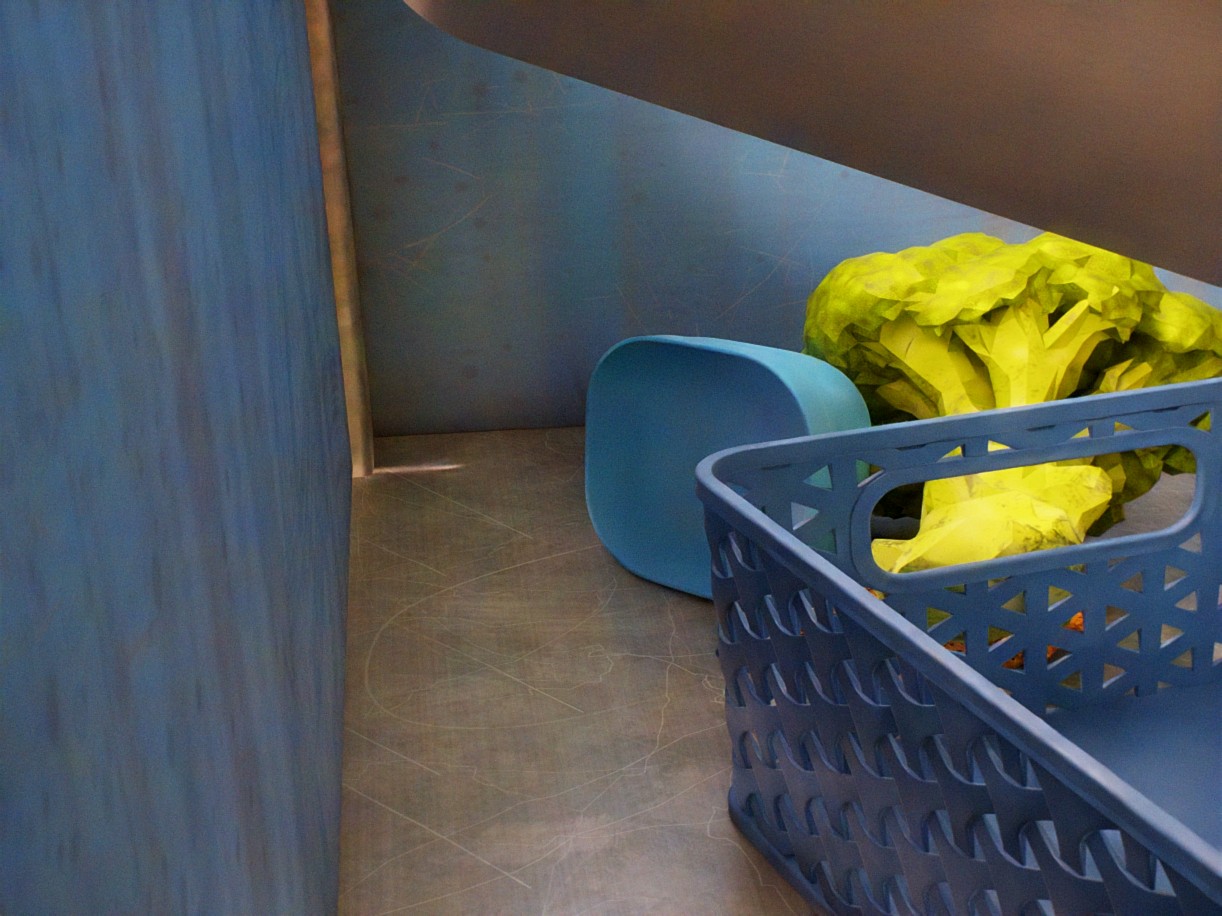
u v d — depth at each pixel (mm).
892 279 625
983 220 799
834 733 434
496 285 793
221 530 286
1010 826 366
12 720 141
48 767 152
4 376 148
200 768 241
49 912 148
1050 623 543
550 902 480
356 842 509
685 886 485
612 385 670
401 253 783
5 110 156
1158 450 670
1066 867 351
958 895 395
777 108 51
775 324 810
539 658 610
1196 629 561
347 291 737
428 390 810
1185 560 551
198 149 297
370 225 777
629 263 793
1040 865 359
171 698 221
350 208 761
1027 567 533
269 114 459
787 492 501
